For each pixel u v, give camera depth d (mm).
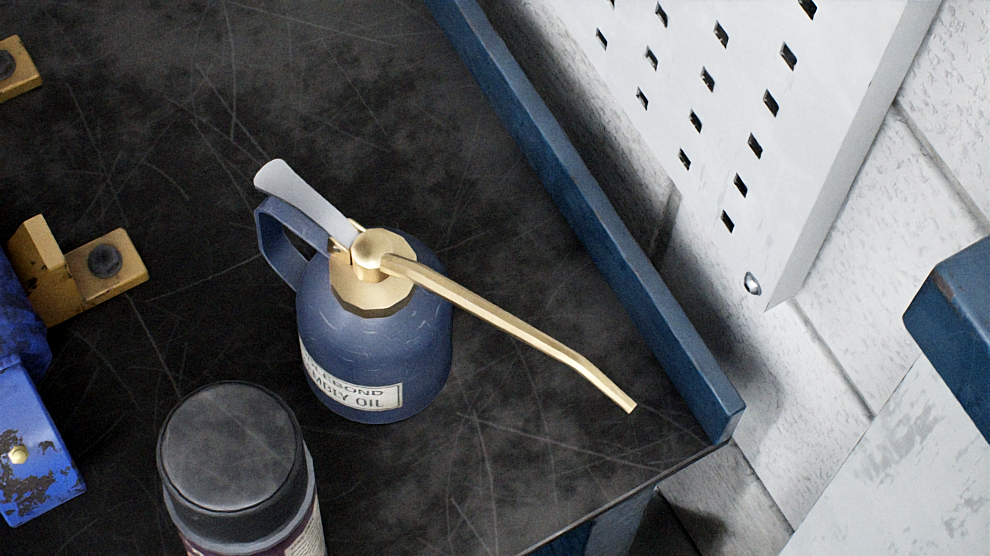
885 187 743
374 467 951
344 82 1045
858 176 760
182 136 1026
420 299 887
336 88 1044
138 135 1025
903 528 676
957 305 490
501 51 1001
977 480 599
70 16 1056
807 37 692
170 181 1014
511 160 1029
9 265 911
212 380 967
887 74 667
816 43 688
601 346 985
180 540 930
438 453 955
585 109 1030
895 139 716
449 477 950
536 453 958
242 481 739
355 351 882
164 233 1001
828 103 702
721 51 770
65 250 994
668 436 965
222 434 747
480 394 970
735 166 814
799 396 937
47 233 926
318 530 844
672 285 1035
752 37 736
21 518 863
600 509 947
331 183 1018
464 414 965
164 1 1063
